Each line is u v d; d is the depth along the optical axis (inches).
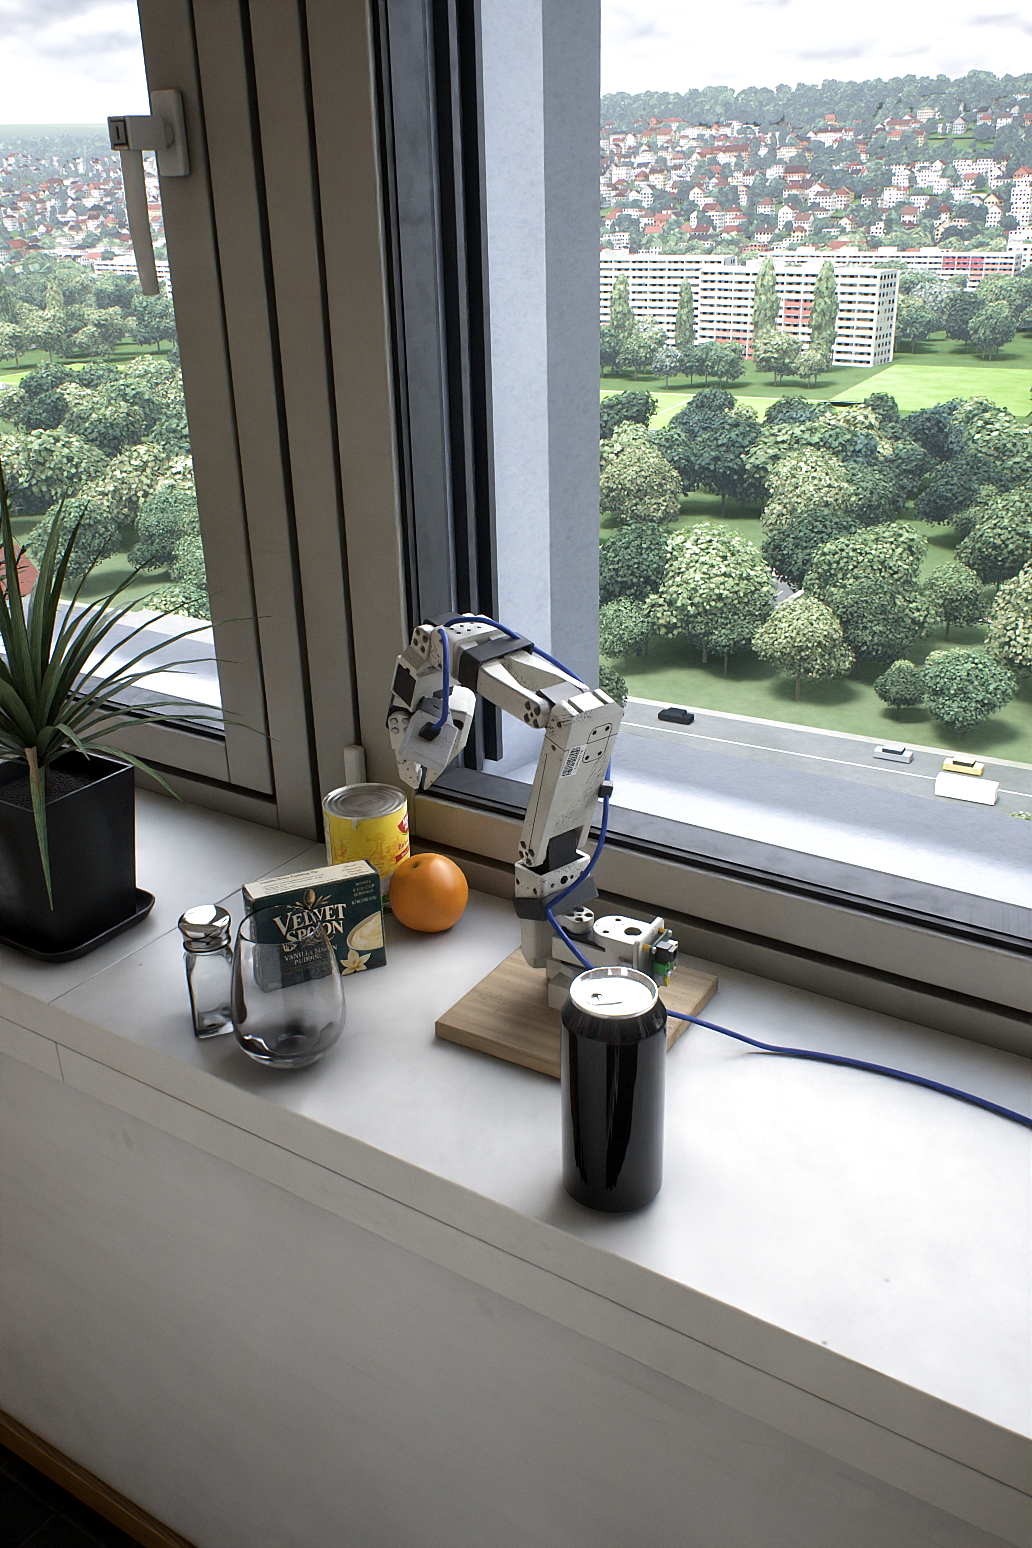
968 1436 28.38
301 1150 38.27
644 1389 34.87
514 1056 39.48
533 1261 34.29
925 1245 32.56
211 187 45.03
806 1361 30.22
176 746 56.32
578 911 40.90
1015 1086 38.10
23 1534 55.81
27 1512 56.73
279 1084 39.02
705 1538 35.65
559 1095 38.23
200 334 47.36
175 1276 46.58
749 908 43.05
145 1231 46.62
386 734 49.27
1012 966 38.67
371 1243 39.35
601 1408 36.14
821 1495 32.62
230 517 49.76
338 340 44.10
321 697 50.42
